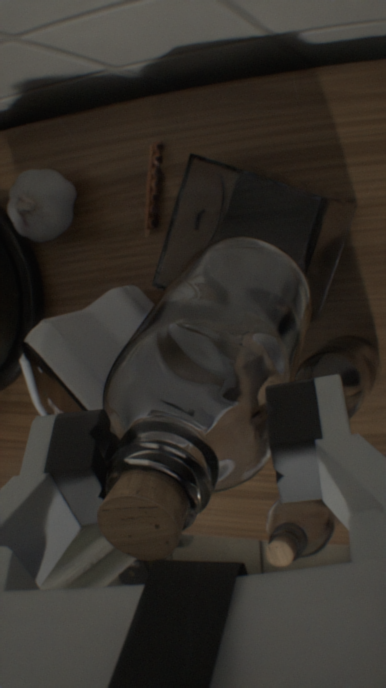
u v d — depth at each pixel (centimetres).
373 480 10.7
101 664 8.4
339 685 7.5
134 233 46.7
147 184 44.7
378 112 38.6
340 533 44.3
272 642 8.2
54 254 49.7
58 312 50.5
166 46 38.8
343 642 8.0
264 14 33.9
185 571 9.3
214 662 7.8
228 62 44.0
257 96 41.4
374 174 39.4
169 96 43.9
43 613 9.3
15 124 57.3
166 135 44.5
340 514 12.3
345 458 11.2
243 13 33.5
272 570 137.2
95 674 8.3
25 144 49.2
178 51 40.2
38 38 34.1
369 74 38.3
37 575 12.7
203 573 9.2
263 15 34.0
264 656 8.1
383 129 38.6
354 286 41.2
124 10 31.4
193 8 32.1
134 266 47.2
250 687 7.8
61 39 34.9
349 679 7.6
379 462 11.0
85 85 46.6
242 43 39.5
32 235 46.6
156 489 11.7
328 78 39.4
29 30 32.5
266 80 41.0
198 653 8.0
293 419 12.2
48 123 48.1
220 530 48.0
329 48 41.6
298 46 40.8
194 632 8.3
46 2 28.7
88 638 8.8
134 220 46.6
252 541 137.9
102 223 47.6
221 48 40.3
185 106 43.5
